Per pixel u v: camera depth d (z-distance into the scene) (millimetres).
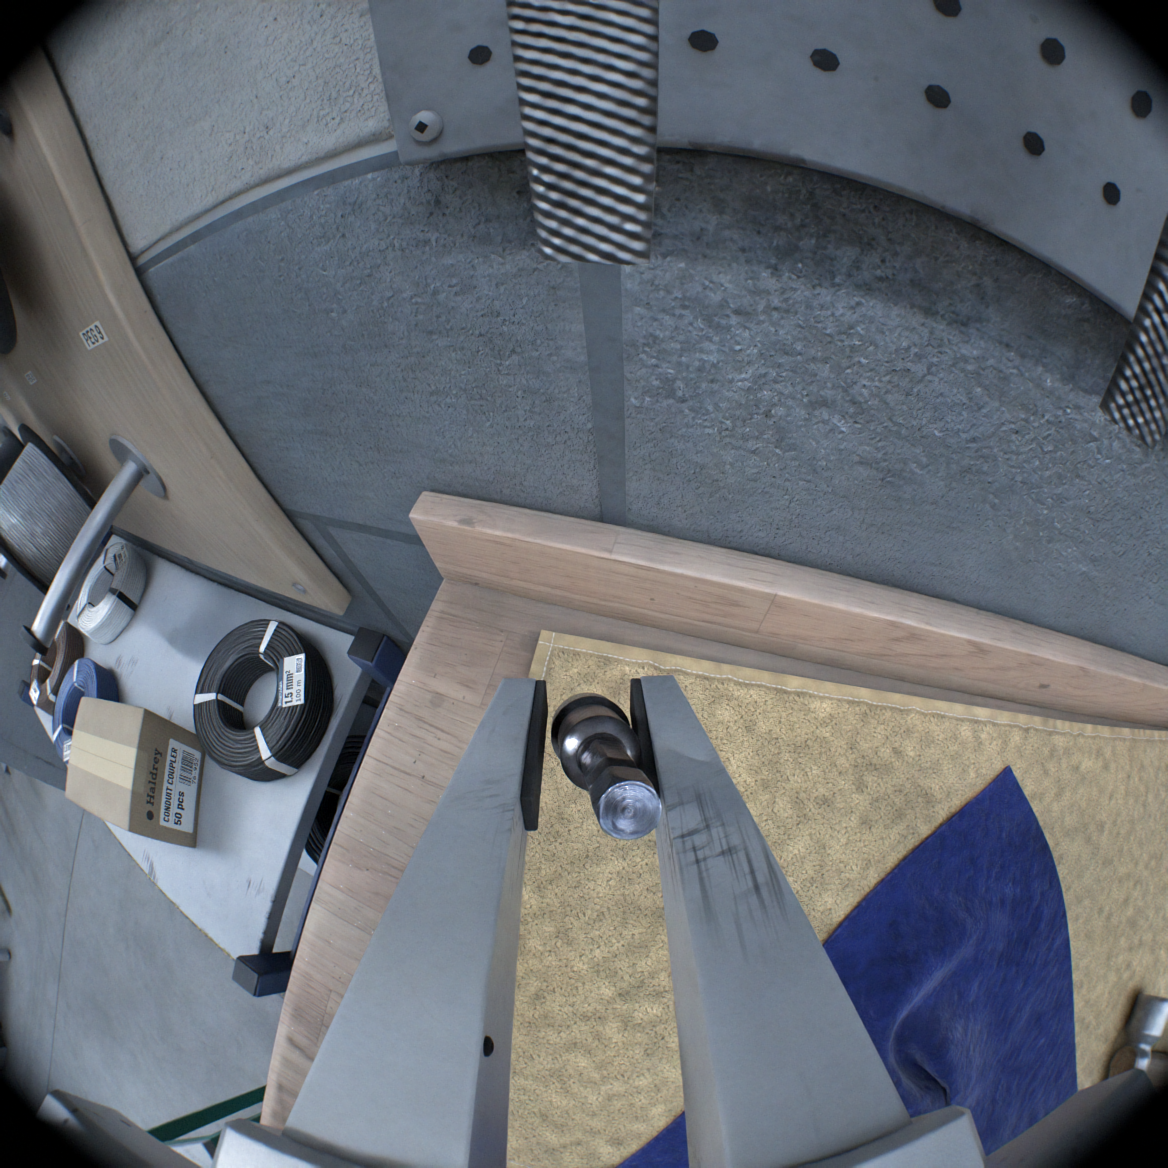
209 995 688
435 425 205
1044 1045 79
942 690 226
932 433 132
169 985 667
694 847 55
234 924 352
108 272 118
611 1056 144
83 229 88
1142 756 162
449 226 122
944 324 100
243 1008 691
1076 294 66
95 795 310
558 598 263
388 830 211
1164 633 134
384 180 108
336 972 168
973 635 180
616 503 219
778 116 63
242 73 61
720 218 102
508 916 51
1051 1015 91
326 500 292
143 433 238
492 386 178
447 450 218
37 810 892
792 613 210
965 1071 85
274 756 416
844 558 200
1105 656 160
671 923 54
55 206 68
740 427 162
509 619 270
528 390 175
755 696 233
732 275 116
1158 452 79
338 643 539
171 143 78
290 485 289
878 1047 109
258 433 246
